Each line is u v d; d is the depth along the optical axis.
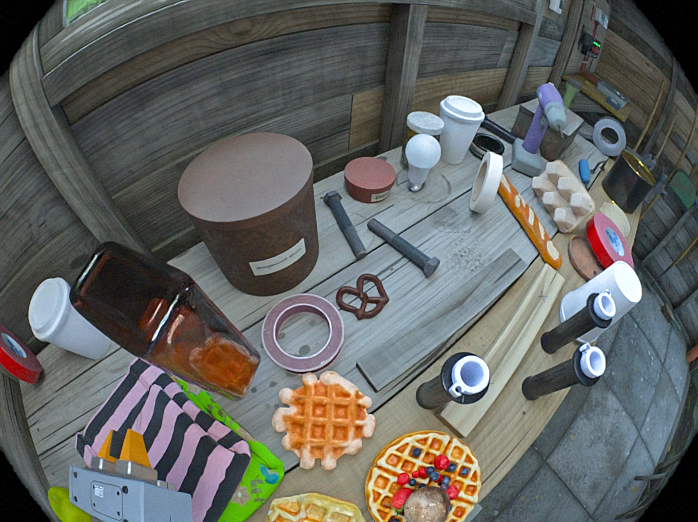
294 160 0.318
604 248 0.411
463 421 0.295
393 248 0.457
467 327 0.385
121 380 0.317
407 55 0.430
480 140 0.599
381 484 0.256
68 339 0.261
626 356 1.134
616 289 0.272
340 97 0.481
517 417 0.311
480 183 0.509
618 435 0.885
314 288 0.416
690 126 0.593
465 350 0.366
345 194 0.523
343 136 0.564
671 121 0.769
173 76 0.281
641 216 1.281
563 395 0.320
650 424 0.852
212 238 0.298
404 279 0.426
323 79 0.434
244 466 0.247
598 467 0.815
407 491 0.232
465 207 0.514
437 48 0.510
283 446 0.284
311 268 0.423
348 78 0.461
